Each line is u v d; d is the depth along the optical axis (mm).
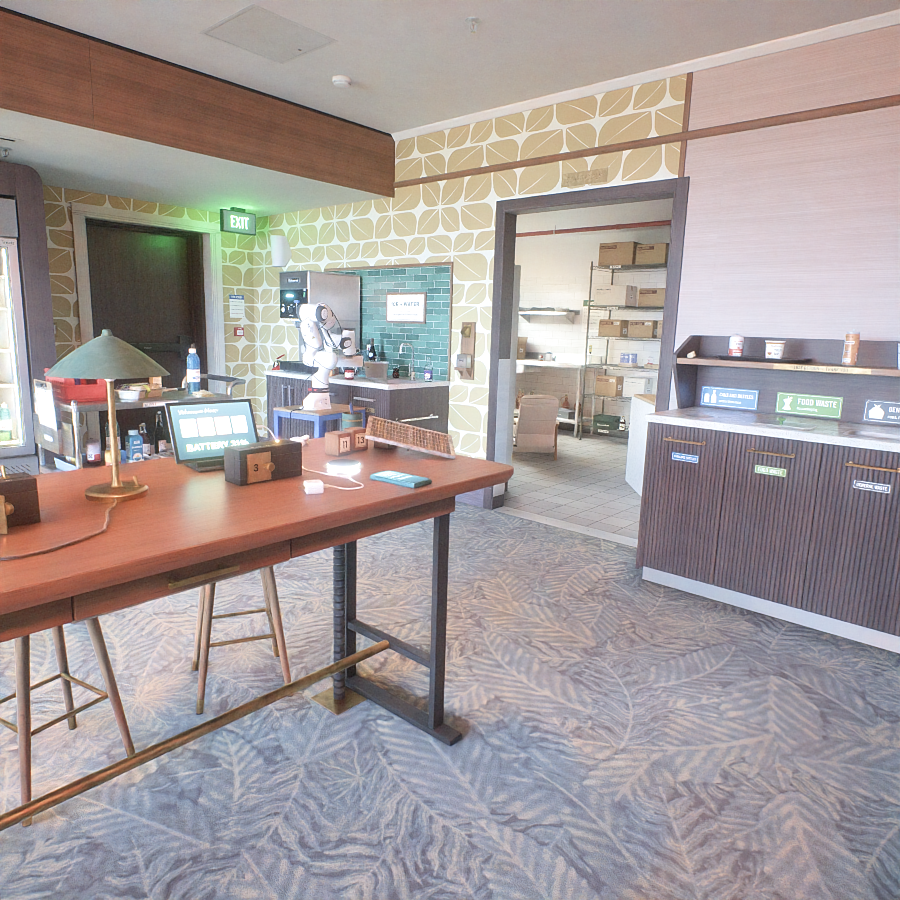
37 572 1065
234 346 6452
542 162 4174
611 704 2340
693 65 3486
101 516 1374
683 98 3572
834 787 1942
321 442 2300
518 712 2274
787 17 2982
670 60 3490
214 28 3270
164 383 6323
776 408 3420
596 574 3586
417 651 2169
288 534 1378
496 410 4660
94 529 1289
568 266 8414
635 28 3135
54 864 1587
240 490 1618
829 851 1700
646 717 2267
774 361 3143
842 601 2834
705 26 3093
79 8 3102
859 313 3149
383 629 2863
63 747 2018
